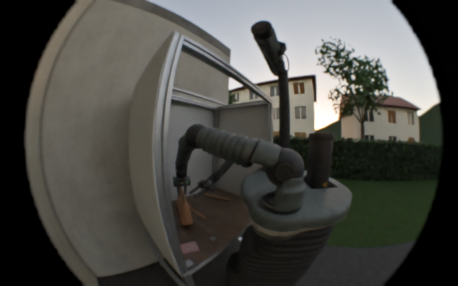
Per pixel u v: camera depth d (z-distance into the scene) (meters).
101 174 0.515
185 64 1.049
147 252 0.677
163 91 0.280
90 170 0.444
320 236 0.299
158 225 0.299
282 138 0.479
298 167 0.262
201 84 1.242
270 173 0.288
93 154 0.474
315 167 0.422
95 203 0.431
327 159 0.394
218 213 0.854
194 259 0.391
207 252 0.454
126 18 0.436
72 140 0.331
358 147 3.011
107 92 0.531
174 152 0.987
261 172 0.648
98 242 0.331
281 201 0.251
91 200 0.409
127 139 0.699
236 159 0.326
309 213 0.241
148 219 0.402
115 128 0.617
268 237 0.249
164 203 0.295
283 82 0.471
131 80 0.670
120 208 0.597
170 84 0.294
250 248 0.427
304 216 0.233
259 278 0.365
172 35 0.264
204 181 0.876
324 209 0.241
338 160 3.517
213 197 1.099
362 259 0.403
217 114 1.364
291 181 0.256
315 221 0.219
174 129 0.981
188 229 0.621
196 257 0.407
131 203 0.684
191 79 1.133
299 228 0.225
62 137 0.257
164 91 0.291
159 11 0.651
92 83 0.415
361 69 3.580
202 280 0.640
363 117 4.898
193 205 0.934
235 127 1.233
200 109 1.202
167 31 0.804
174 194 0.973
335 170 3.549
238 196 1.177
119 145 0.647
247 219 0.785
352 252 0.600
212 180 0.923
